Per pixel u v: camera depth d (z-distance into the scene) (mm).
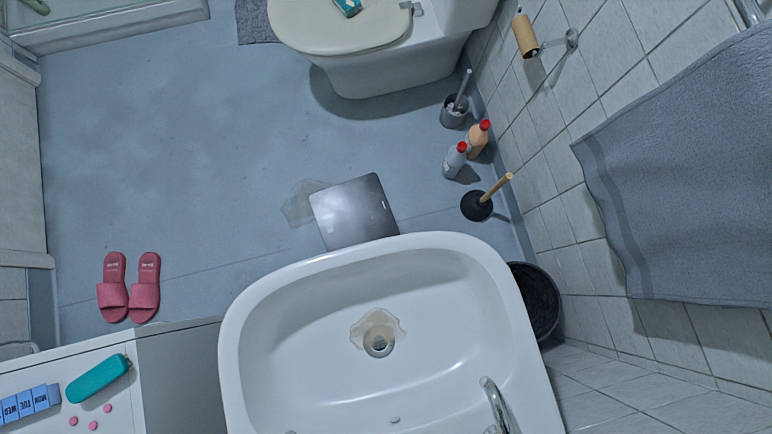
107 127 1598
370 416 684
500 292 647
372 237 1476
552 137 1063
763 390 622
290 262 1480
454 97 1520
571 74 909
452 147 1380
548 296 1230
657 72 669
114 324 1431
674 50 625
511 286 646
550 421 602
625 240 725
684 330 757
